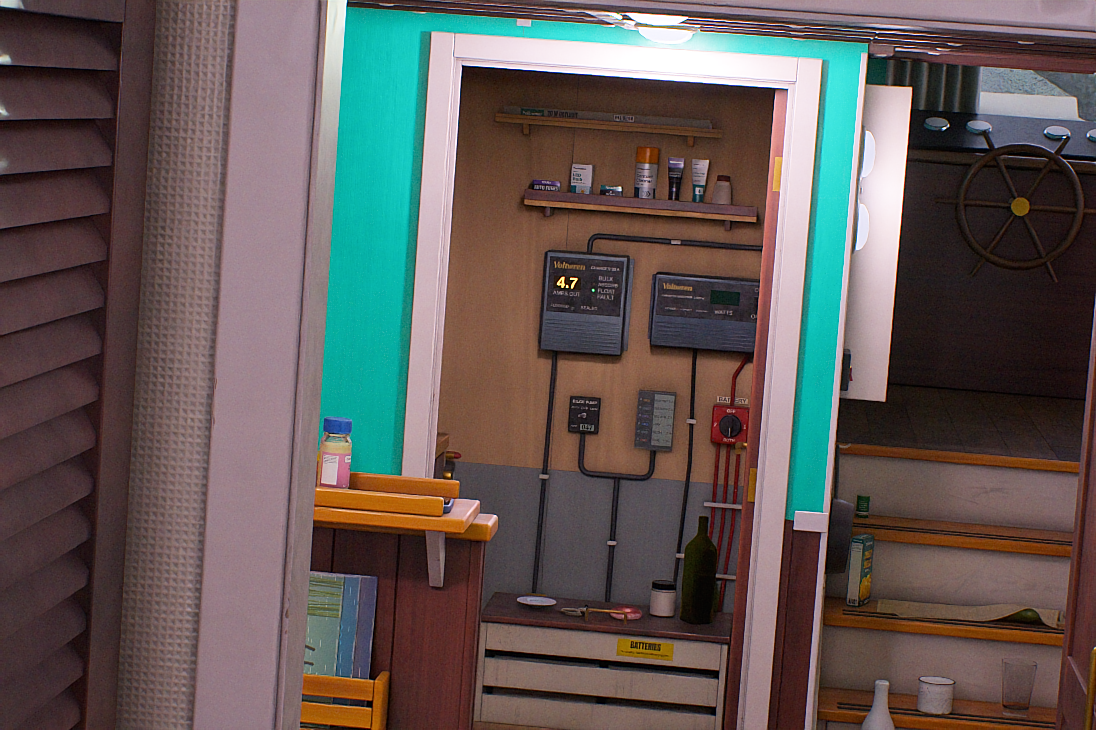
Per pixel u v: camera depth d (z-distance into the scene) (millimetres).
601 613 7682
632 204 7659
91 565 1493
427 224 5974
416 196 5984
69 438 1437
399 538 3624
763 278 6000
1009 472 7147
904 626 6726
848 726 6550
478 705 7577
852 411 7940
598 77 7773
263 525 1562
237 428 1558
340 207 6003
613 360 7848
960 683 6748
